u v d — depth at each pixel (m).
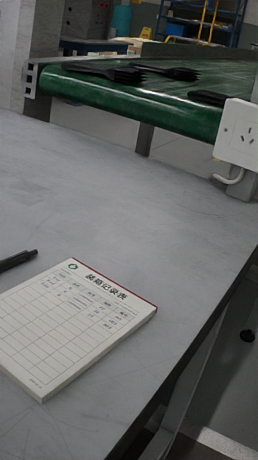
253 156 0.598
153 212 0.583
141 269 0.458
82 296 0.388
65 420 0.276
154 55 1.283
